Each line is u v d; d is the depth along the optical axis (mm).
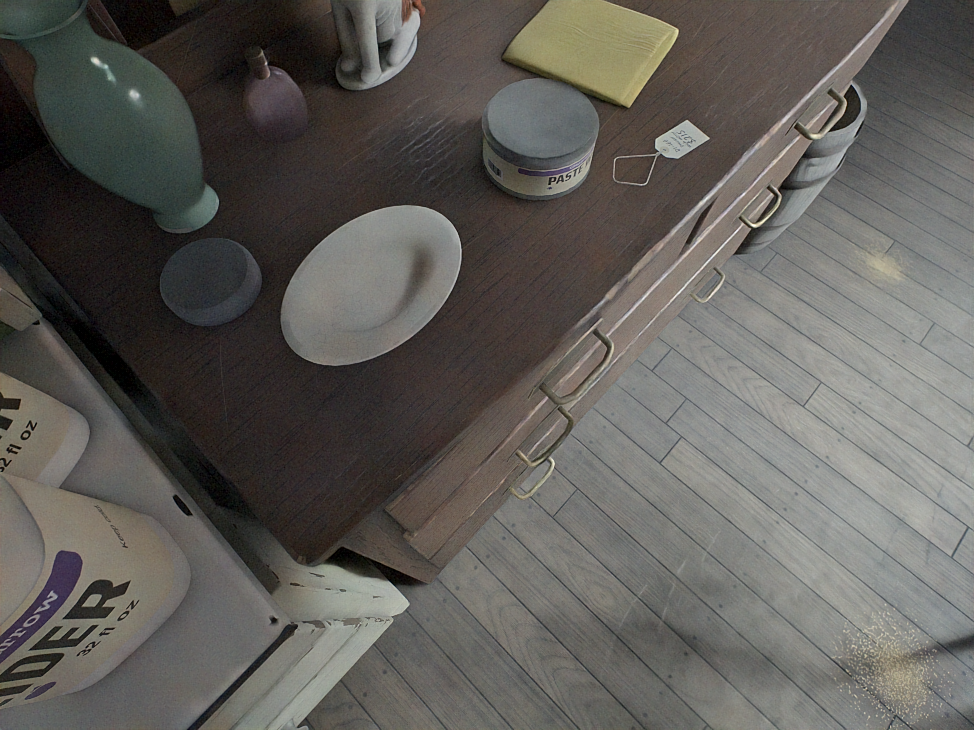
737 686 1038
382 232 461
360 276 453
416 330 417
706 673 1048
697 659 1058
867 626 1081
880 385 1295
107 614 284
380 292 446
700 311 1381
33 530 238
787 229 1488
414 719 1018
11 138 689
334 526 373
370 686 1041
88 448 395
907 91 1710
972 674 1045
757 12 600
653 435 1246
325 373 421
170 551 344
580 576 1121
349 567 717
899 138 1627
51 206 490
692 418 1263
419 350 429
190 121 409
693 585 1113
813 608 1094
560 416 828
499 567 1129
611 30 582
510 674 1048
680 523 1164
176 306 423
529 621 1087
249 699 482
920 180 1558
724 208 710
